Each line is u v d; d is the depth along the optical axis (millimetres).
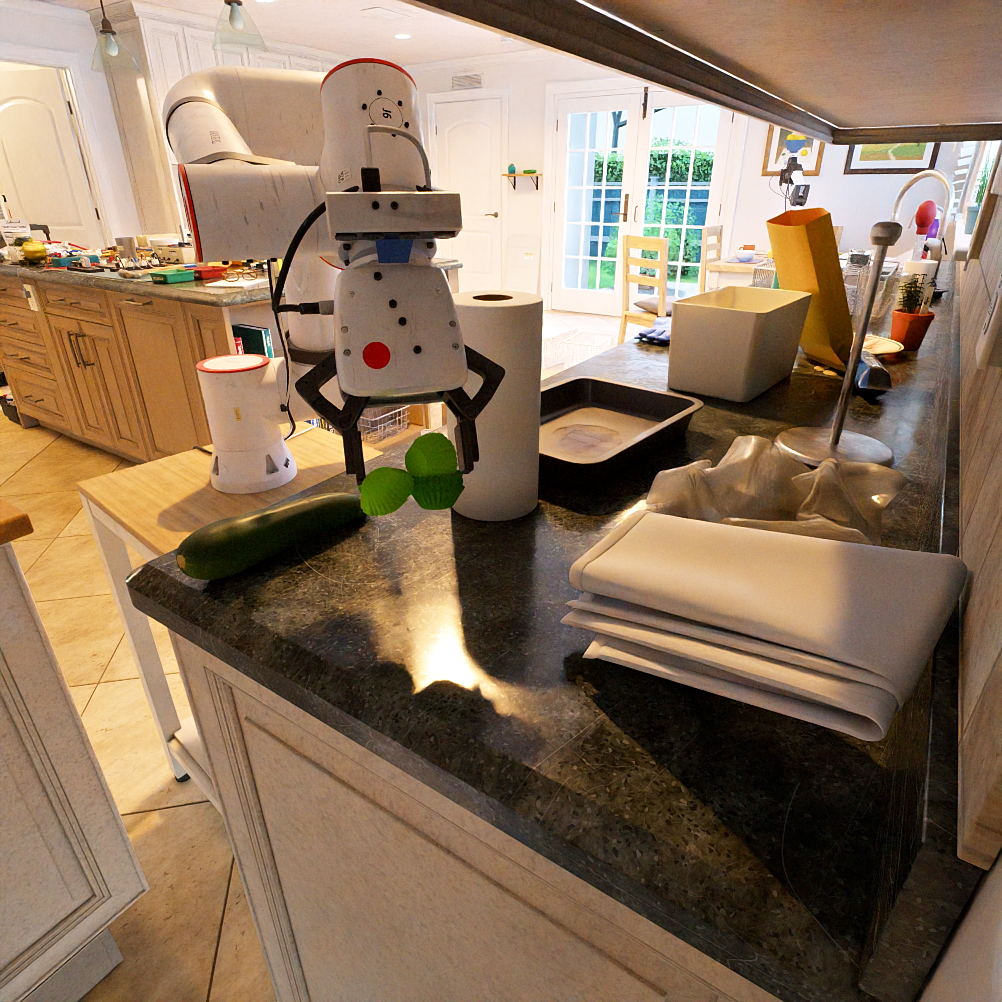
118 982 1080
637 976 409
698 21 530
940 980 248
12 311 3084
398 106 484
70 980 1030
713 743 405
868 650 325
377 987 677
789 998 306
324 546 628
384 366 475
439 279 492
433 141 6988
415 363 480
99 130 4987
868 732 309
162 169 4965
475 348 593
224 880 1240
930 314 1337
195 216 518
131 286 2370
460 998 569
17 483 2906
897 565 370
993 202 1102
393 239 447
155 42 4621
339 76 481
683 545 465
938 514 495
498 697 442
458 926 518
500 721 422
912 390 1109
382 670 466
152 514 1019
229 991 1068
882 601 353
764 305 1201
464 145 6819
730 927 315
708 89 765
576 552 617
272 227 547
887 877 282
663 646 404
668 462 819
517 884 455
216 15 4817
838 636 337
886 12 501
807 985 296
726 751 399
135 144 5036
